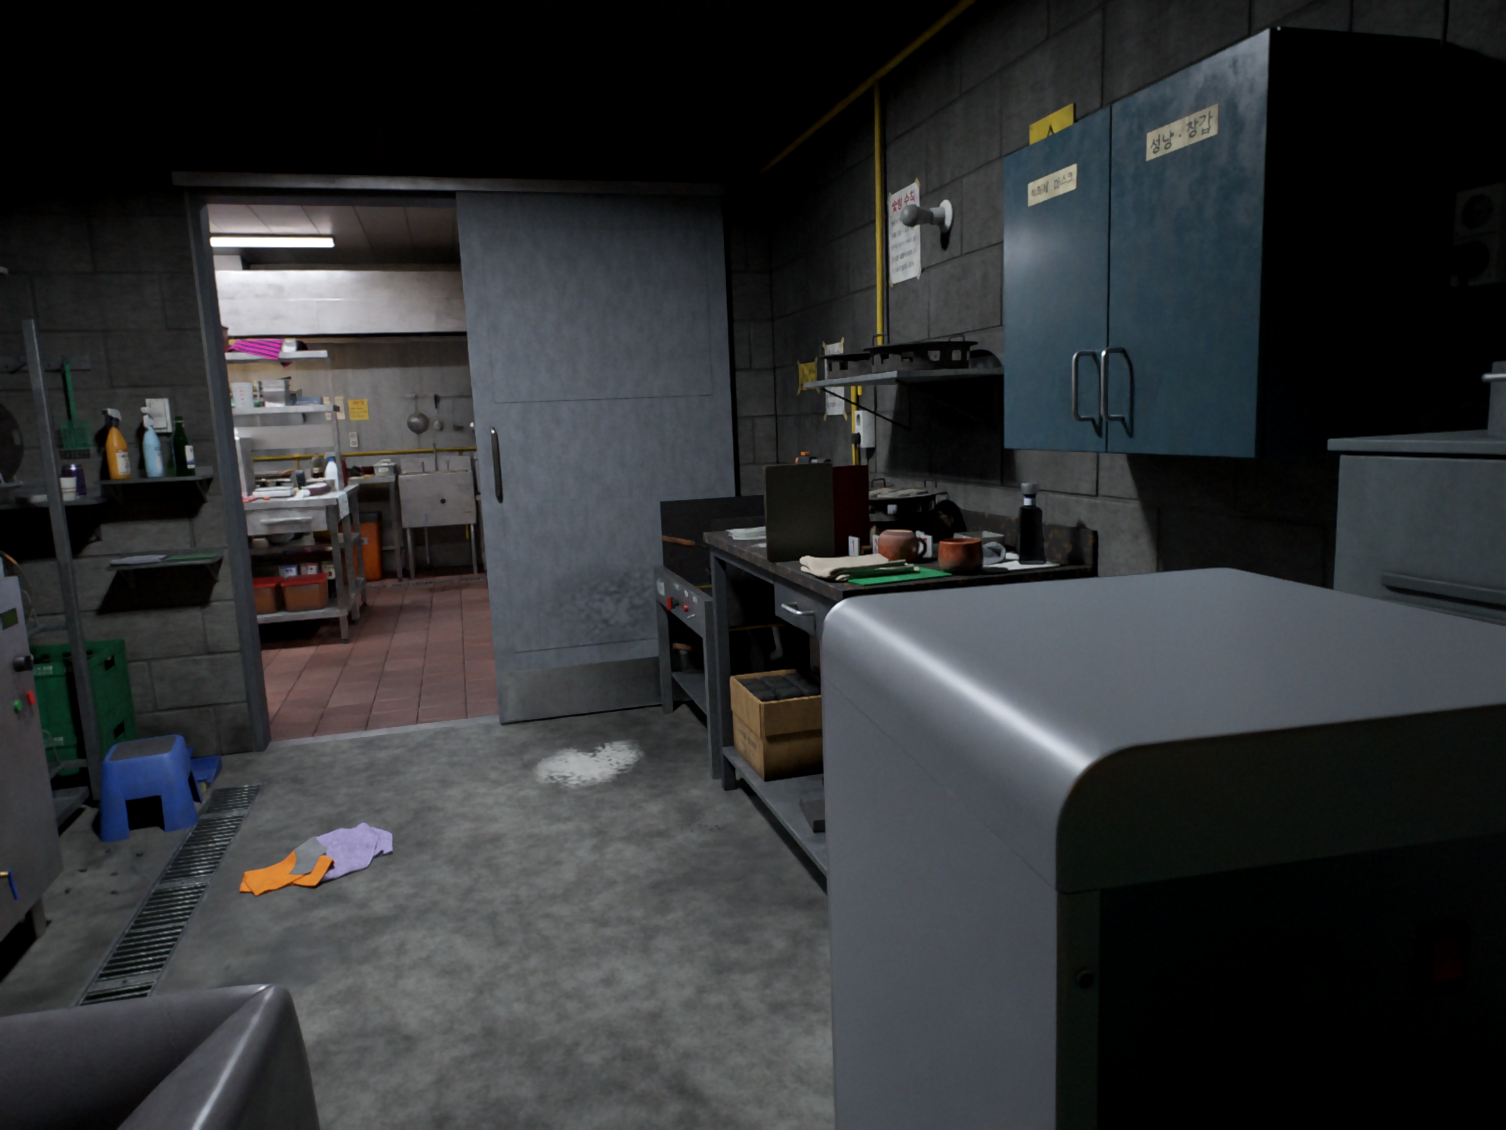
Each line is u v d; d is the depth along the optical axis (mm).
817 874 2651
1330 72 1326
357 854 2852
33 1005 2189
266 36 3489
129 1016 860
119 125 3476
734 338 4185
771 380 4255
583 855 2828
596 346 3980
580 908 2521
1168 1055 378
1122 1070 375
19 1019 857
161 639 3736
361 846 2880
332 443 6243
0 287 3444
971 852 399
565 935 2391
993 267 2504
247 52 3480
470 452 8789
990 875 382
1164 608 535
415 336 8440
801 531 2462
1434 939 394
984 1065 401
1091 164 1664
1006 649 460
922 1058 476
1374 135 1359
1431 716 346
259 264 8129
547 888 2637
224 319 7273
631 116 3952
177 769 3150
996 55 2412
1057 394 1812
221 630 3788
